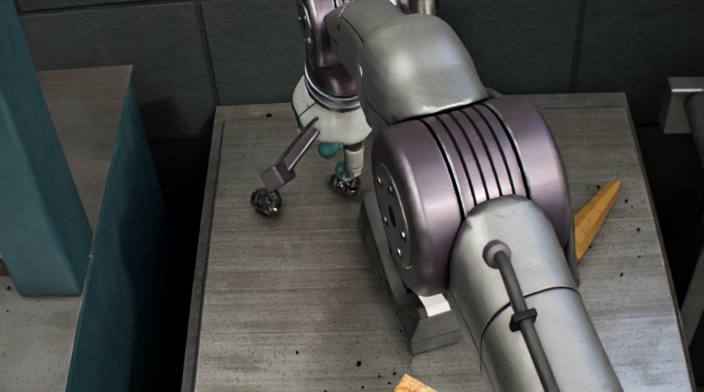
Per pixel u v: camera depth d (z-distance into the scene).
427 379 0.855
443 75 0.510
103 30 1.132
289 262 0.949
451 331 0.858
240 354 0.881
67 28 1.128
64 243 0.883
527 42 1.149
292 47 1.156
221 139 1.066
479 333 0.449
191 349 0.982
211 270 0.947
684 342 0.864
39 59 1.162
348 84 0.719
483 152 0.469
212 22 1.127
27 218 0.842
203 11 1.114
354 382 0.857
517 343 0.429
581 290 0.908
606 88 1.201
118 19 1.120
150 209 1.224
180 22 1.126
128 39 1.143
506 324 0.435
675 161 1.297
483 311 0.445
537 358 0.415
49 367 0.877
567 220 0.478
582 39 1.144
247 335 0.895
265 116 1.200
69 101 1.120
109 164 1.048
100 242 1.000
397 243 0.505
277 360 0.876
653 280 0.910
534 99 1.197
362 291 0.921
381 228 0.904
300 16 0.691
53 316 0.916
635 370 0.846
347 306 0.911
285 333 0.895
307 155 1.042
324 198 1.001
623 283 0.910
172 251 1.341
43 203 0.831
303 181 1.017
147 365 1.170
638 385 0.835
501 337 0.435
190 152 1.285
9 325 0.910
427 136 0.476
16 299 0.931
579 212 0.939
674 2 1.098
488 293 0.444
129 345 1.093
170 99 1.215
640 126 1.249
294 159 0.785
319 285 0.929
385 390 0.850
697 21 1.118
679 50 1.152
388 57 0.522
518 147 0.471
